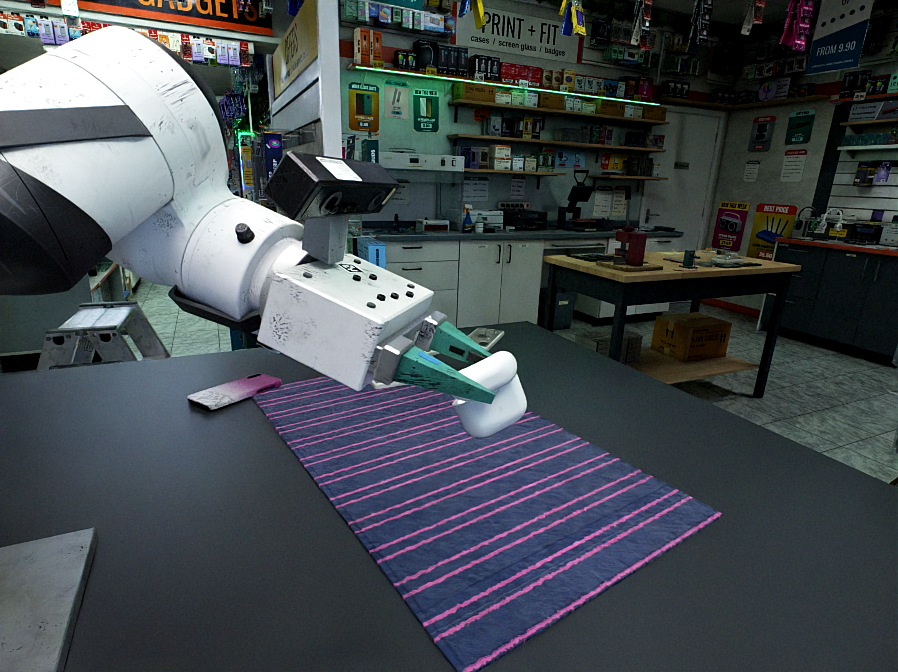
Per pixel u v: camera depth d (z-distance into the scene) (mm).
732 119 5496
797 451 822
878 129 4321
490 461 754
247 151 2126
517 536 596
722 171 5660
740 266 2927
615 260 2783
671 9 4752
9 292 269
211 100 325
